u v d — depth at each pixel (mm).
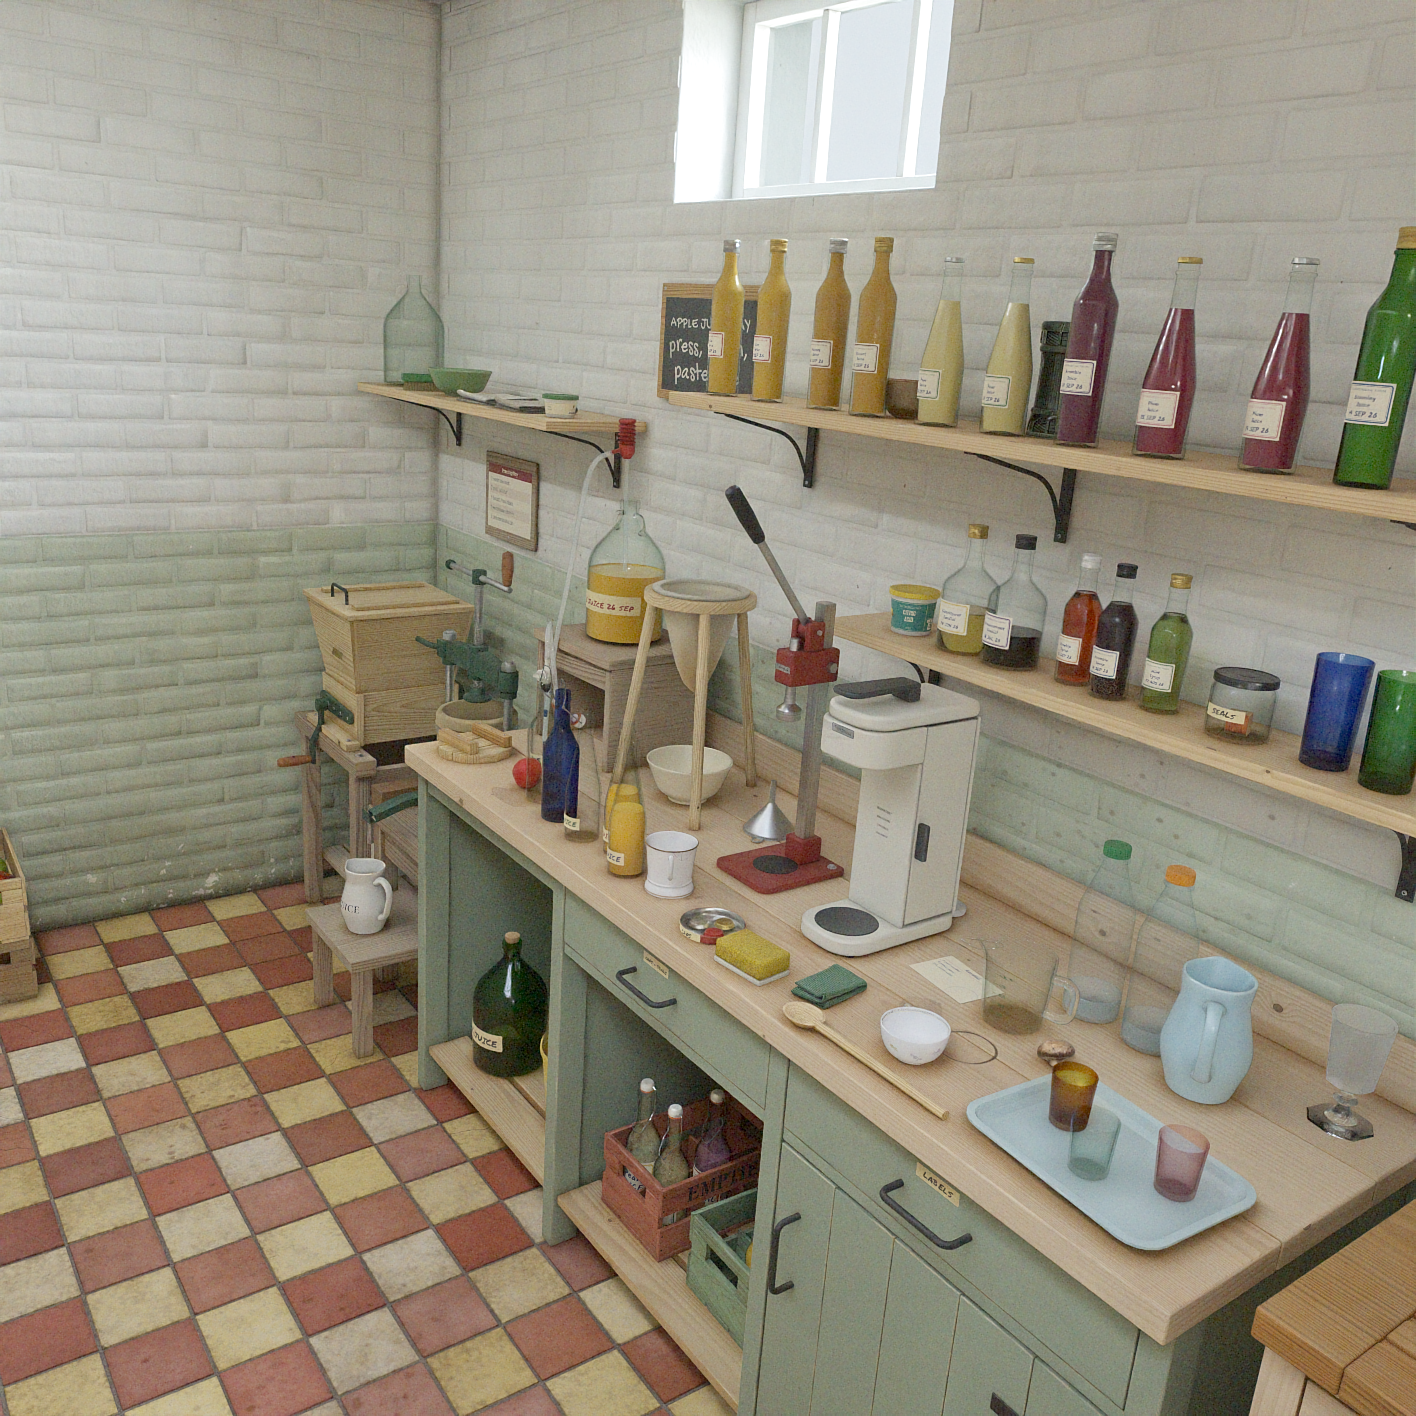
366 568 3908
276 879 4016
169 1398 2139
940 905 2061
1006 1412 1537
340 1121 2890
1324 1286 1283
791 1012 1788
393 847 3323
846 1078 1666
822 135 2649
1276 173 1694
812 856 2287
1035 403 1877
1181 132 1797
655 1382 2240
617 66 2914
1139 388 1903
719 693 2872
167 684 3656
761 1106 1889
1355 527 1665
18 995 3273
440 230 3748
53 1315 2293
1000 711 2195
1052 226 1993
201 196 3364
